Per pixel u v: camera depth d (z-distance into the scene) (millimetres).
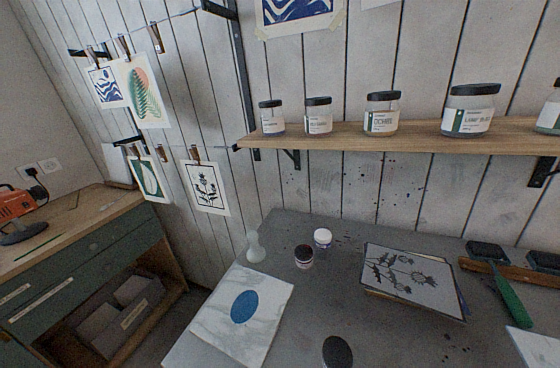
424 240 614
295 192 794
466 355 366
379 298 474
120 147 1136
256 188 872
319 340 412
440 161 548
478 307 433
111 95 797
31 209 872
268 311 464
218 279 1393
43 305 798
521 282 470
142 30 757
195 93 784
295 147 477
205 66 715
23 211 852
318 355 390
